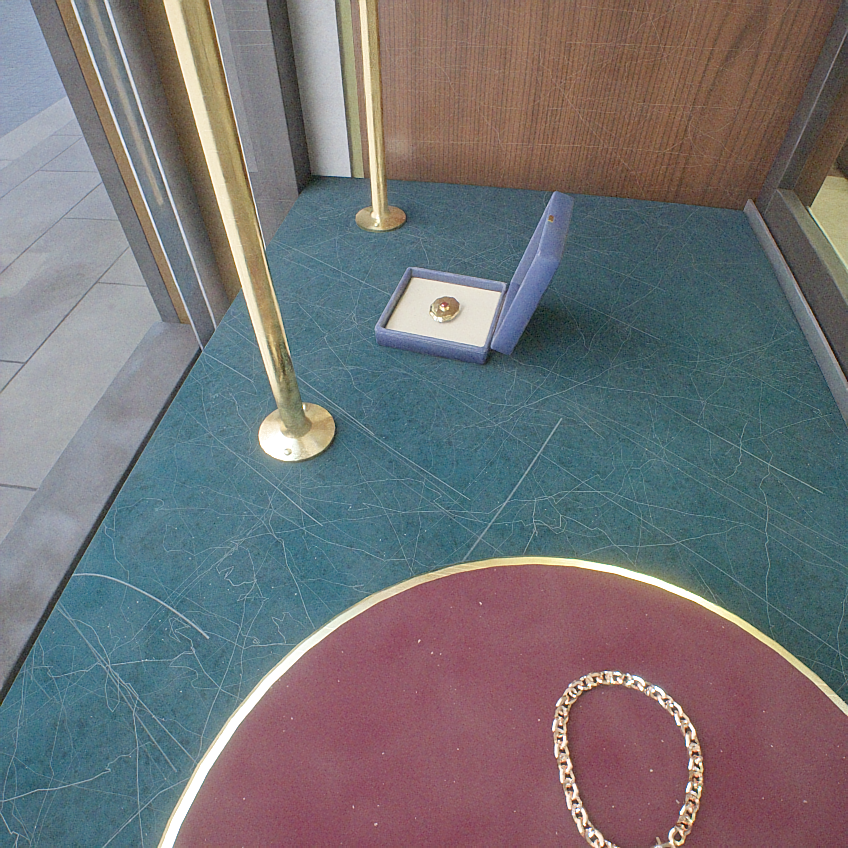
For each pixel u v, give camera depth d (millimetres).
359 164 660
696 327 452
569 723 213
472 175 608
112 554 314
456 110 557
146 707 260
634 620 241
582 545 320
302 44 528
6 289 1771
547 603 246
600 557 315
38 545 591
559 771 202
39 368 1517
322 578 306
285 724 212
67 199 2182
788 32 458
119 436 695
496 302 456
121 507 335
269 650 280
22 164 2425
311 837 188
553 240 348
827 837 185
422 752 207
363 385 405
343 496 342
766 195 554
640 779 200
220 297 771
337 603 297
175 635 284
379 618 241
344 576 307
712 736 209
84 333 1617
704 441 372
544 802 195
